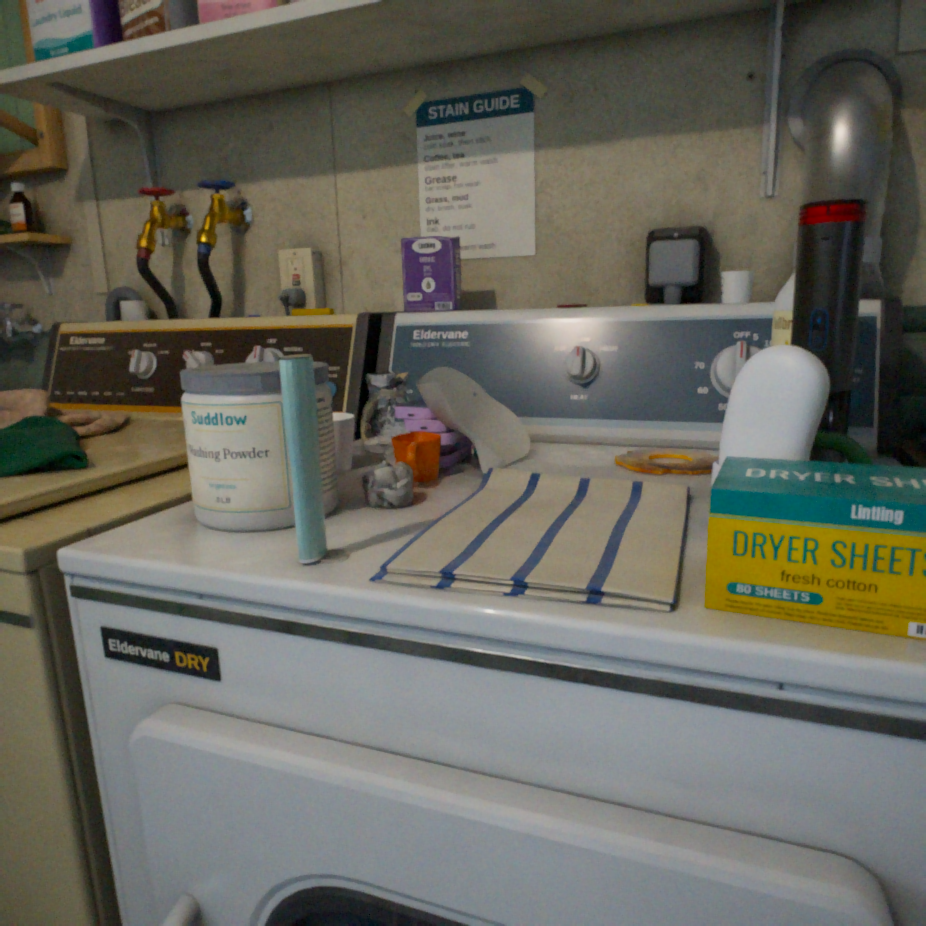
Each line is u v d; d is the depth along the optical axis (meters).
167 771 0.531
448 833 0.443
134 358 1.198
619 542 0.526
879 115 0.823
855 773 0.375
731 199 1.001
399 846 0.461
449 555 0.508
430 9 0.911
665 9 0.931
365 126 1.180
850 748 0.373
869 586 0.380
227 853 0.526
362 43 1.020
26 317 1.569
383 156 1.180
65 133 1.419
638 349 0.922
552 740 0.440
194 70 1.109
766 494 0.393
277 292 1.312
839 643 0.374
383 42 1.019
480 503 0.633
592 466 0.799
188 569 0.519
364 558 0.525
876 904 0.360
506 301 1.154
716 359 0.880
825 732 0.376
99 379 1.264
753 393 0.522
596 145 1.052
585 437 0.932
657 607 0.419
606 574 0.462
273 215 1.281
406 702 0.476
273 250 1.297
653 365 0.912
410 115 1.145
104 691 0.591
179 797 0.532
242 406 0.570
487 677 0.448
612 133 1.041
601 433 0.924
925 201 0.917
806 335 0.636
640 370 0.917
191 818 0.532
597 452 0.874
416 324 1.046
